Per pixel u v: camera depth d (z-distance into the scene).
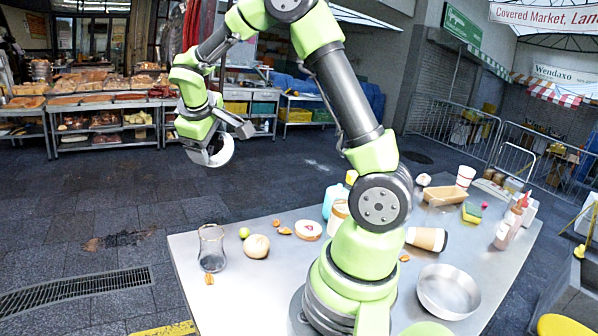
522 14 4.403
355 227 0.320
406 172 0.322
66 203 1.895
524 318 1.480
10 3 4.652
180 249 0.543
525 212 0.840
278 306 0.456
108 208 2.016
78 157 2.701
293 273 0.542
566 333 0.711
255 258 0.560
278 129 5.090
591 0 5.403
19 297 1.091
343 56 0.295
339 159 4.087
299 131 5.185
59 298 1.128
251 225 0.674
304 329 0.370
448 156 5.303
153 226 1.965
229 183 2.856
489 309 0.476
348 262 0.324
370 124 0.298
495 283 0.557
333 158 4.086
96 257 1.494
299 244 0.635
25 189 1.888
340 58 0.292
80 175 2.362
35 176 2.111
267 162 3.552
